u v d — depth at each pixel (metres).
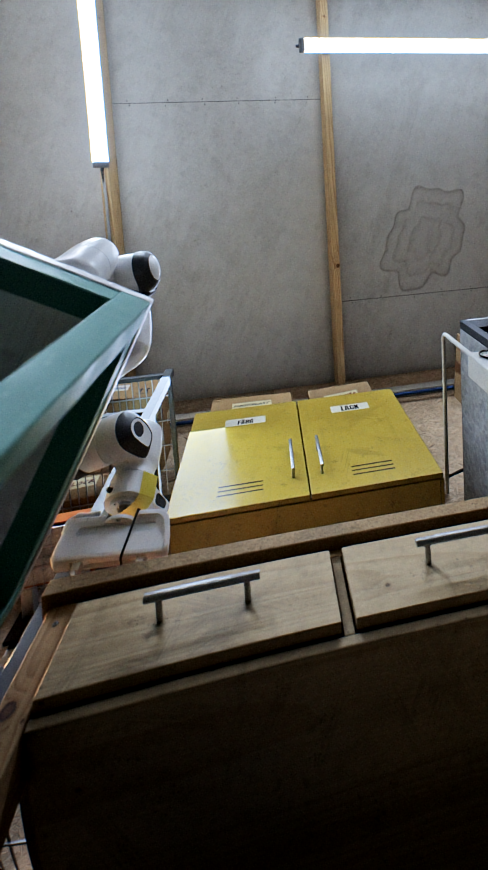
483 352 1.318
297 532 0.787
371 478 1.382
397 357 2.771
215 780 0.596
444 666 0.646
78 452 0.499
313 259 2.633
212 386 2.582
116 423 0.922
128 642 0.623
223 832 0.603
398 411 1.776
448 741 0.655
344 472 1.417
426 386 2.507
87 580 0.716
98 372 0.392
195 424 1.749
